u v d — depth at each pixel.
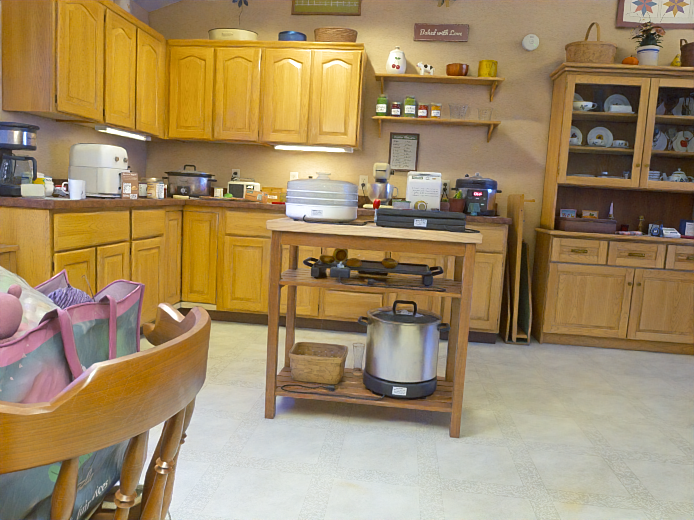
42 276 2.424
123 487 0.596
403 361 2.261
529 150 4.100
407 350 2.254
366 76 4.178
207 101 4.014
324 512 1.659
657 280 3.687
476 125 4.084
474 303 3.661
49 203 2.367
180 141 4.315
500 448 2.161
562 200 4.094
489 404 2.630
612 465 2.061
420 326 2.251
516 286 3.733
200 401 2.468
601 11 3.929
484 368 3.201
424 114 4.024
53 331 0.666
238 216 3.783
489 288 3.646
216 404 2.445
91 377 0.514
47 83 2.777
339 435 2.201
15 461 0.479
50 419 0.492
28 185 2.424
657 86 3.621
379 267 2.395
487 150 4.136
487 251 3.617
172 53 4.004
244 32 3.996
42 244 2.406
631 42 3.929
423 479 1.889
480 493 1.816
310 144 3.983
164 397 0.598
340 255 2.467
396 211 2.182
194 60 3.992
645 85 3.630
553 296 3.772
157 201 3.372
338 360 2.402
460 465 2.004
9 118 2.885
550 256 3.763
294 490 1.773
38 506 0.647
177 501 1.670
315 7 4.153
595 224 3.719
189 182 4.058
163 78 4.023
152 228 3.355
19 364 0.594
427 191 3.786
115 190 3.278
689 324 3.688
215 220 3.832
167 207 3.599
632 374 3.233
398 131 4.198
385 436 2.215
